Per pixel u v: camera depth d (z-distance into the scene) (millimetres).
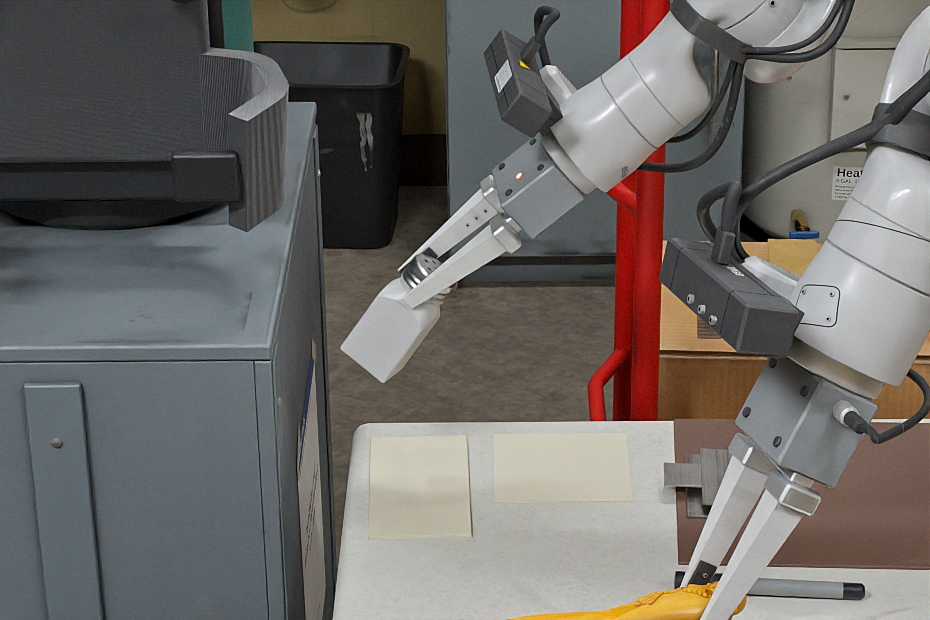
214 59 1911
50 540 1904
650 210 2084
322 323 2351
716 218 3909
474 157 3867
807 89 3938
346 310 3927
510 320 3885
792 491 1274
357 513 1887
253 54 1912
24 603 1938
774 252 2408
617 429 2005
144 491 1891
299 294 2100
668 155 3862
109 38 1909
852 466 1937
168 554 1916
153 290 1926
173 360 1841
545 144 1806
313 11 4261
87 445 1874
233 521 1903
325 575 2379
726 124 1800
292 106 2298
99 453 1877
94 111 1936
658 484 1921
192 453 1876
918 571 1797
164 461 1879
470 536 1850
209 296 1915
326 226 4127
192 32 1906
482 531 1858
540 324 3870
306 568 2144
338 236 4135
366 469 1949
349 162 4063
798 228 3978
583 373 3712
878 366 1267
